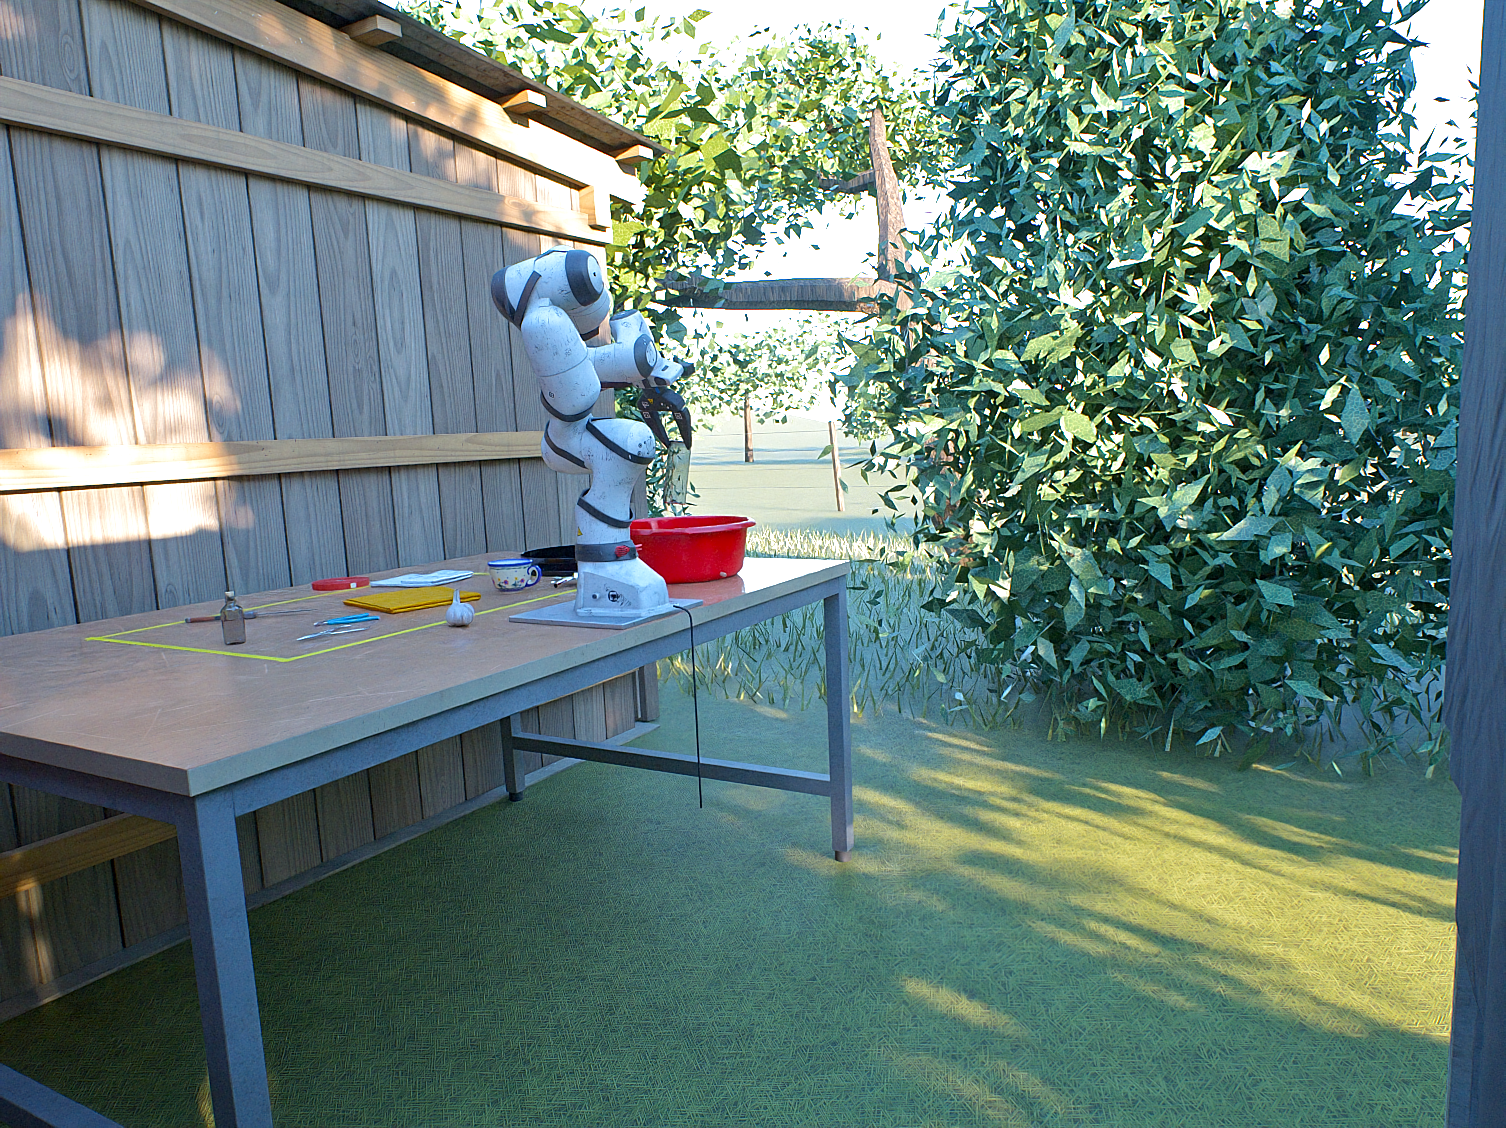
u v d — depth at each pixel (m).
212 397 2.715
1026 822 3.161
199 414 2.687
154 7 2.510
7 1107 1.623
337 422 3.043
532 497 3.755
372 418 3.147
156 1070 2.083
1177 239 3.527
